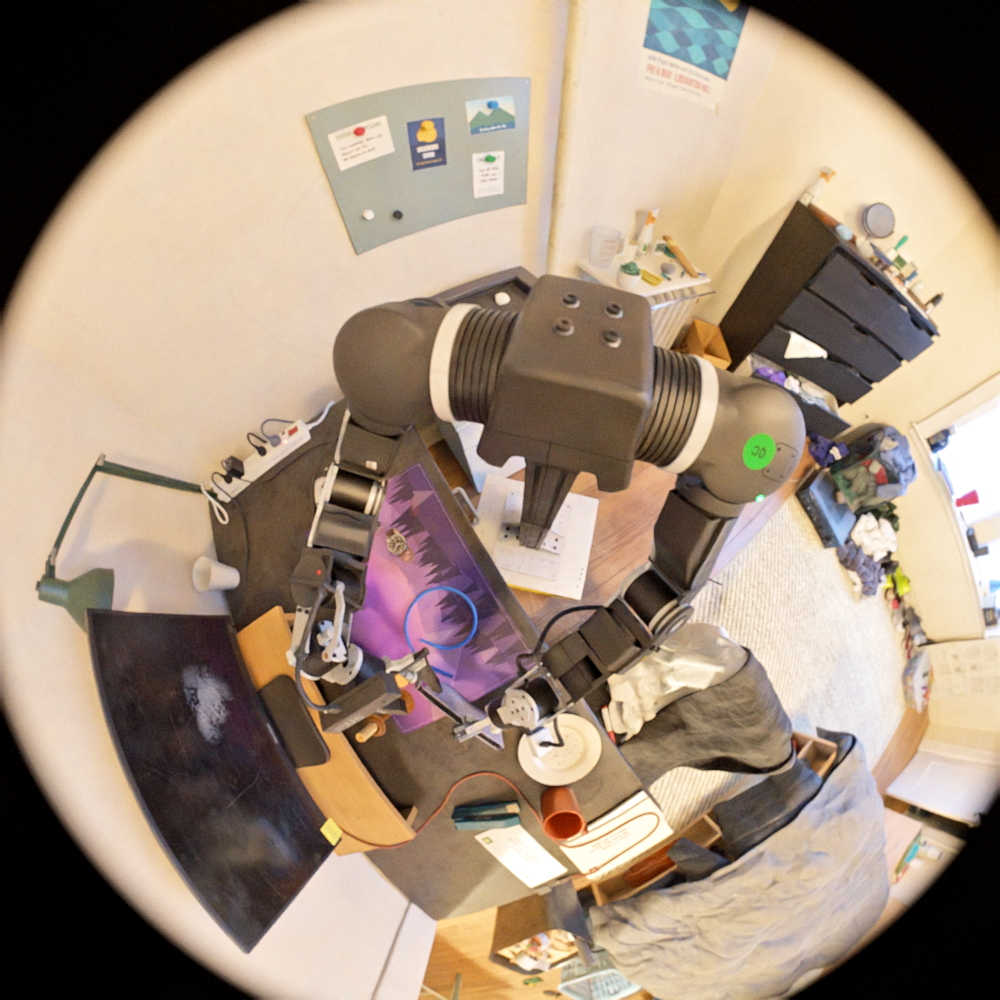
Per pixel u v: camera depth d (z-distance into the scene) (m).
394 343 0.191
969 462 0.625
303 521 0.637
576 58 0.208
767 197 0.680
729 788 1.014
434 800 0.471
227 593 0.576
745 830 0.675
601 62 0.241
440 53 0.172
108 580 0.207
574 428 0.203
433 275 0.741
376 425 0.259
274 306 0.529
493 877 0.405
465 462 1.139
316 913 0.193
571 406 0.180
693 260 1.174
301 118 0.192
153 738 0.155
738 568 1.360
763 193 0.673
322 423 0.712
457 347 0.192
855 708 1.076
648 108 0.386
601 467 0.248
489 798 0.478
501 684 0.552
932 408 0.756
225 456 0.772
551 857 0.426
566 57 0.209
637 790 0.481
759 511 1.451
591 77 0.286
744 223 0.858
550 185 0.605
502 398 0.189
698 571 0.270
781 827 0.591
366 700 0.277
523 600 1.312
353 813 0.379
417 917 0.328
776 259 0.849
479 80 0.254
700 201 0.809
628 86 0.314
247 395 0.675
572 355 0.161
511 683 0.555
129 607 0.286
